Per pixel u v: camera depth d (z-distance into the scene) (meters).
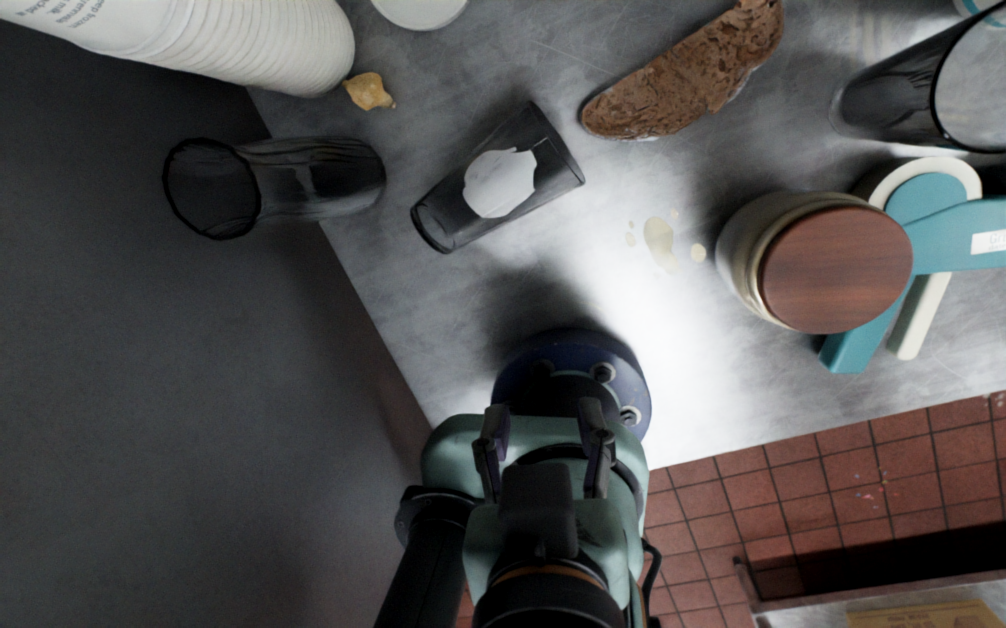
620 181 0.451
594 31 0.409
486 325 0.524
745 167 0.432
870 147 0.413
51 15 0.215
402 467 0.566
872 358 0.481
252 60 0.330
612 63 0.416
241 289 0.422
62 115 0.322
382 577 0.463
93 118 0.343
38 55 0.321
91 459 0.268
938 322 0.459
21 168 0.287
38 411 0.253
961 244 0.394
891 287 0.337
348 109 0.459
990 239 0.389
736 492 1.608
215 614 0.301
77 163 0.320
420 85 0.443
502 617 0.125
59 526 0.244
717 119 0.421
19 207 0.278
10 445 0.237
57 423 0.259
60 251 0.291
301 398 0.446
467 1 0.408
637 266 0.479
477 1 0.412
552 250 0.484
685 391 0.522
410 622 0.287
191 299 0.369
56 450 0.254
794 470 1.548
